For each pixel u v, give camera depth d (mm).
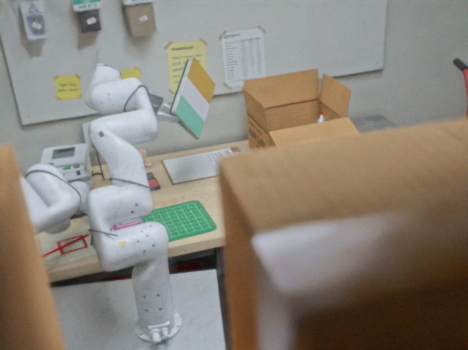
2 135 2279
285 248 222
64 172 2060
